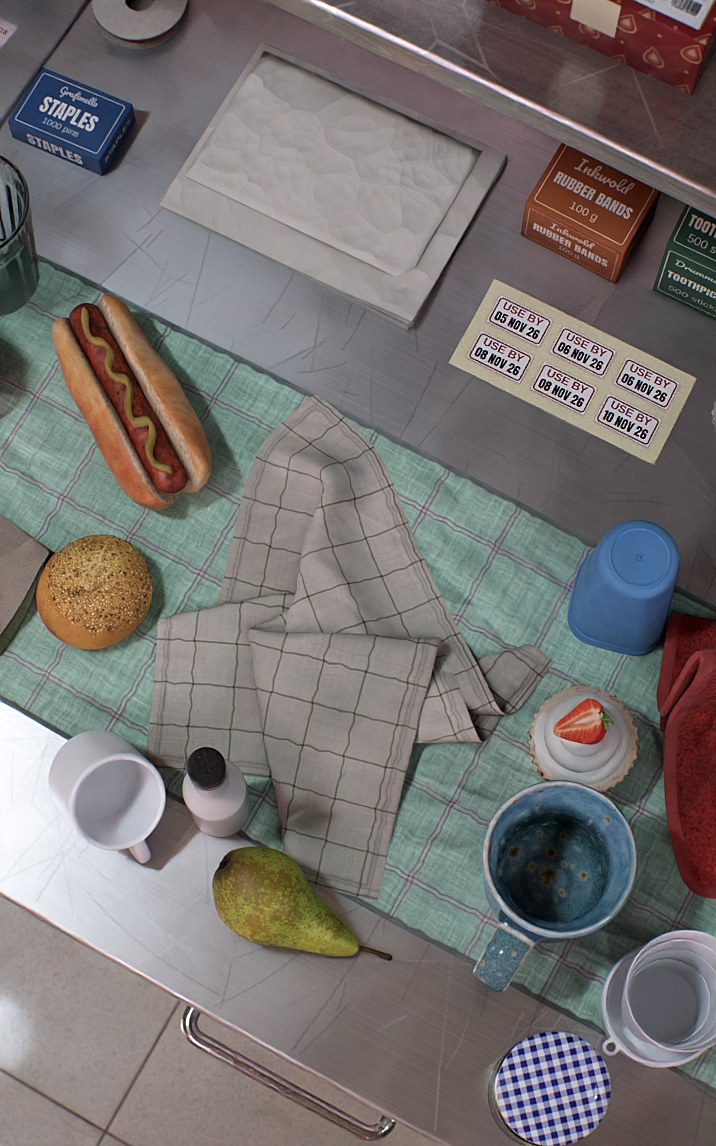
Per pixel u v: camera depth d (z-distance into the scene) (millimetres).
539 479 1320
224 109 1394
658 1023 1210
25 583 1288
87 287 1361
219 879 1195
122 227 1375
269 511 1311
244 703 1273
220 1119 2049
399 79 1409
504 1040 1214
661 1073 1207
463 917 1235
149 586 1278
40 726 1273
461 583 1298
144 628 1290
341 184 1375
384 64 1413
